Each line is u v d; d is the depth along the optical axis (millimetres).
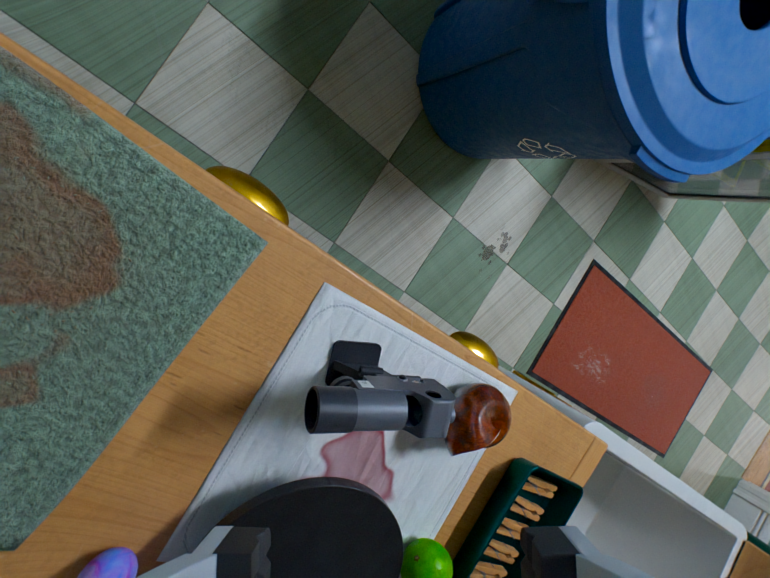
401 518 469
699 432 2418
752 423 2623
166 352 333
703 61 735
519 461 510
